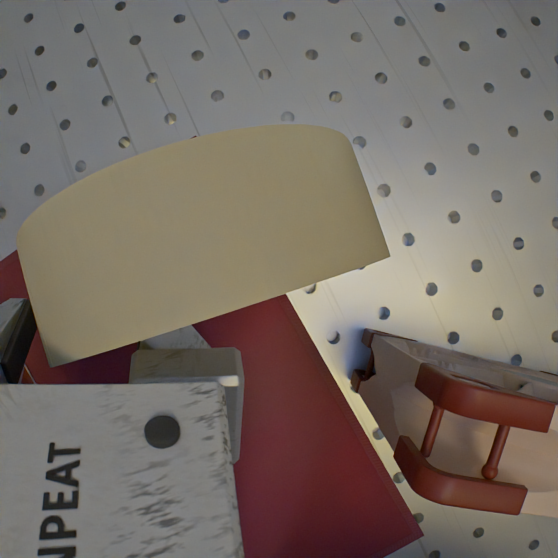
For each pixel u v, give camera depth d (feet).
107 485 0.206
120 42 0.689
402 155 0.672
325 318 0.667
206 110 0.681
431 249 0.667
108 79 0.687
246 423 0.654
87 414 0.241
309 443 0.651
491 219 0.666
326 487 0.648
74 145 0.685
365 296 0.667
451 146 0.671
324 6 0.683
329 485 0.648
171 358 0.320
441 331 0.663
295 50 0.682
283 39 0.683
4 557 0.166
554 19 0.674
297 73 0.680
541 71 0.672
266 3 0.685
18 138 0.688
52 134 0.687
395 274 0.667
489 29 0.676
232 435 0.346
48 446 0.219
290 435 0.652
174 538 0.189
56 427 0.230
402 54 0.678
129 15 0.691
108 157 0.683
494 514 0.650
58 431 0.228
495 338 0.660
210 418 0.251
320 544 0.645
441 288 0.665
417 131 0.673
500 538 0.648
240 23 0.685
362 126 0.675
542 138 0.668
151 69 0.686
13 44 0.695
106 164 0.682
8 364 0.347
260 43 0.683
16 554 0.168
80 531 0.183
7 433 0.220
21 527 0.179
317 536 0.646
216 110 0.681
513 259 0.663
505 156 0.669
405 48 0.678
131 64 0.687
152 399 0.258
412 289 0.666
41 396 0.246
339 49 0.680
